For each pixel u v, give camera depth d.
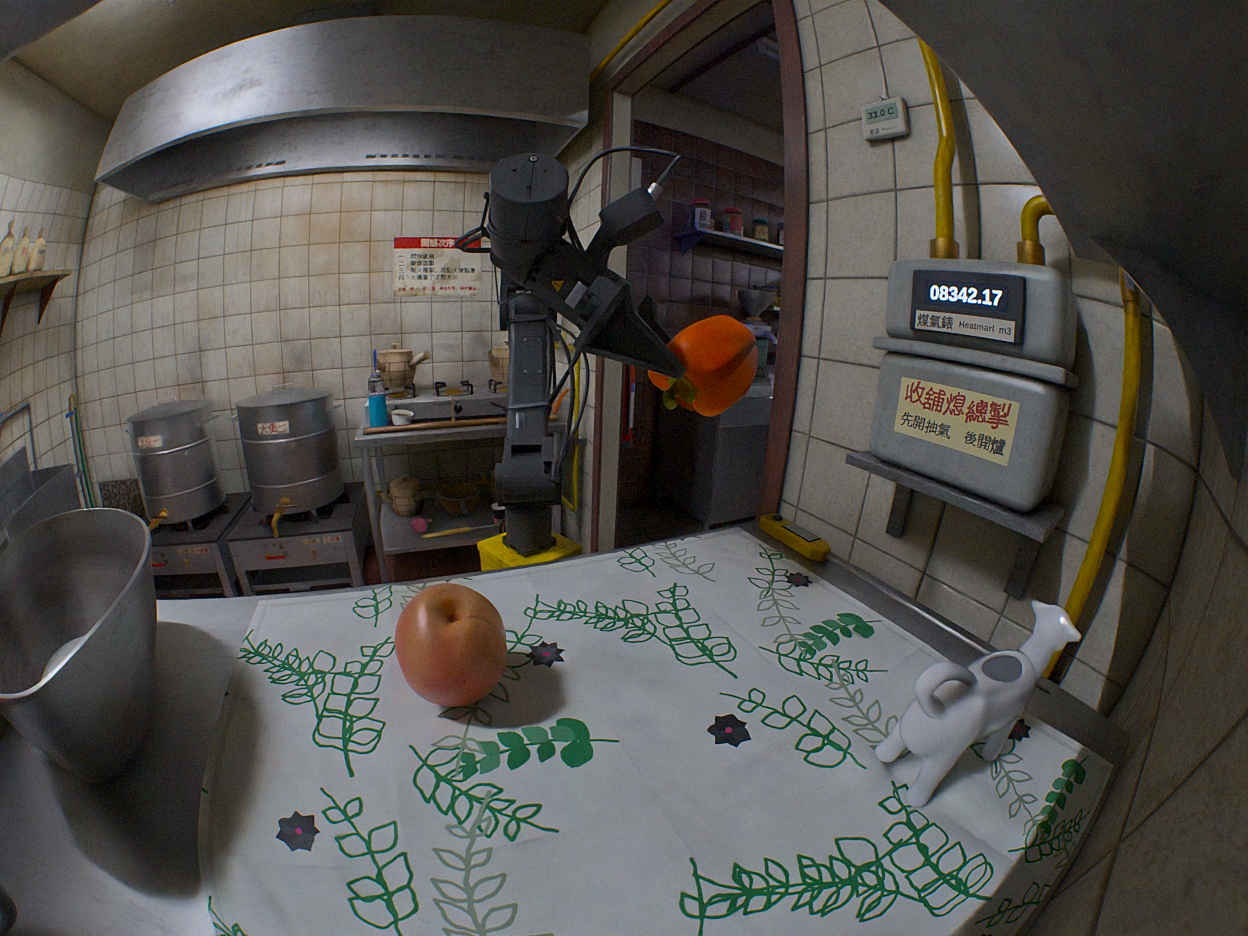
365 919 0.109
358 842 0.155
